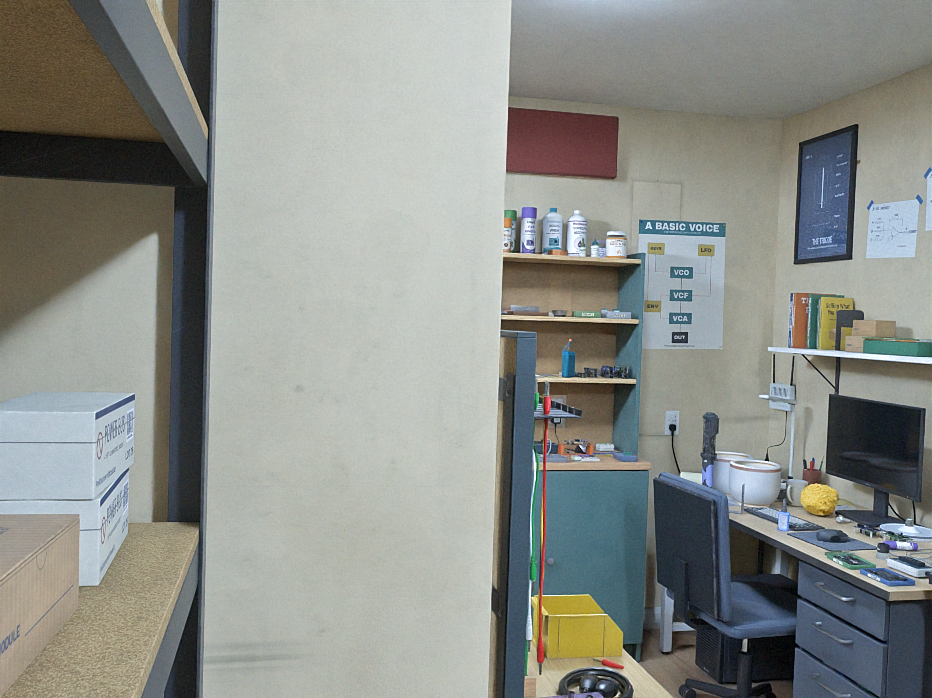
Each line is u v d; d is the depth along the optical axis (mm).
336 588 858
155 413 815
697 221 4051
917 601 2394
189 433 801
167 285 813
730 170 4076
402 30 850
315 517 851
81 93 607
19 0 426
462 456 879
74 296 797
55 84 585
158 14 461
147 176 772
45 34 478
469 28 863
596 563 3580
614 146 3898
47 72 555
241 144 822
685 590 2975
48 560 500
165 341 815
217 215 820
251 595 841
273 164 829
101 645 502
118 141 766
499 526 966
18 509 594
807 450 3861
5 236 782
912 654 2397
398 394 863
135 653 492
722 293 4091
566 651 1479
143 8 411
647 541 4062
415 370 866
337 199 843
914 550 2768
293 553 848
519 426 903
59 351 796
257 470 837
